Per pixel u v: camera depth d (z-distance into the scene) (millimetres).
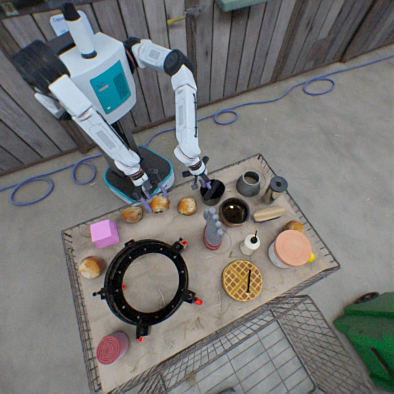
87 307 926
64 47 968
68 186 2073
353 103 2679
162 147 2305
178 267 917
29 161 2110
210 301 948
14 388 1410
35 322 1571
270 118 2531
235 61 2258
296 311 1640
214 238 870
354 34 2759
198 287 972
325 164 2256
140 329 746
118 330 891
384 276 1769
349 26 2606
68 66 907
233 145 2338
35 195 2022
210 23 1825
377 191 2125
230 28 1953
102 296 831
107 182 1805
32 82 583
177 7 1568
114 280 888
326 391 1436
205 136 2386
